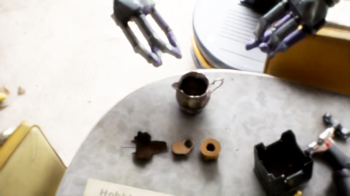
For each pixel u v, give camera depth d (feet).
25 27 7.145
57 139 6.039
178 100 3.320
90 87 6.531
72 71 6.680
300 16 2.932
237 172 3.178
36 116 6.227
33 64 6.732
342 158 3.181
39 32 7.091
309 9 2.915
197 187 3.106
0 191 2.784
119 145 3.267
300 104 3.515
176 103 3.484
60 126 6.154
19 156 2.886
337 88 3.820
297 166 3.128
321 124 3.418
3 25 7.161
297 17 2.948
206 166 3.197
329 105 3.518
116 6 3.196
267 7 6.256
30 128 2.947
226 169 3.189
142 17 3.182
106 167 3.166
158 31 7.166
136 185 3.099
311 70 3.720
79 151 3.227
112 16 3.409
